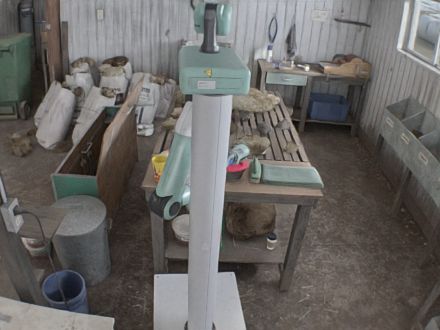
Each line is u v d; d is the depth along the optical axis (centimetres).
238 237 232.2
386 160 368.5
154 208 127.1
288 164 209.9
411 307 212.4
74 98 378.1
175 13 420.7
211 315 155.0
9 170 327.9
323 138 437.3
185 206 269.0
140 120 400.4
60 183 224.1
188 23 426.8
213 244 129.9
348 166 379.6
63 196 229.4
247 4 414.8
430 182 241.7
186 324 167.2
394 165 349.4
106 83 397.0
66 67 445.9
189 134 123.0
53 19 404.1
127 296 214.8
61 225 192.7
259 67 444.6
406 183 283.5
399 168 338.3
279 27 428.7
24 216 143.1
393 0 343.9
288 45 440.2
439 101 268.6
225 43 425.7
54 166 341.2
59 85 373.0
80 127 365.9
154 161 183.5
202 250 130.0
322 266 248.5
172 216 129.3
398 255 259.1
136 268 236.7
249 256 227.1
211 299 147.6
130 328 193.9
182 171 125.8
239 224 233.7
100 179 231.3
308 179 192.5
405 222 296.6
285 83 412.7
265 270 243.4
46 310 128.7
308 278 238.0
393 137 306.0
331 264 250.4
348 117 458.8
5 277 187.8
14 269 131.7
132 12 418.6
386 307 214.0
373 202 322.2
